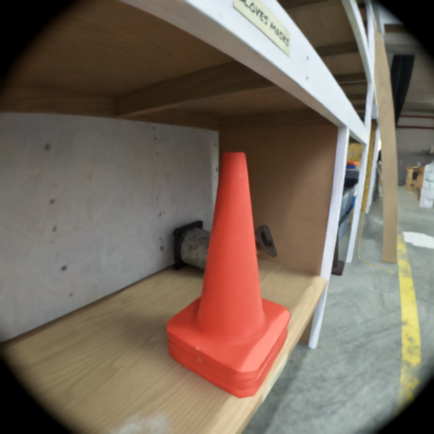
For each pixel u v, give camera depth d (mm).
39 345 577
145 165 904
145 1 151
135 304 802
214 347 513
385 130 1756
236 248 505
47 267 663
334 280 1733
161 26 309
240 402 465
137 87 621
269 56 271
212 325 540
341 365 981
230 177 488
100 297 829
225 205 497
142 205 923
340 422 720
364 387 855
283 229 1076
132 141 840
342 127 833
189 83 523
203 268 991
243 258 512
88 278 781
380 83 1680
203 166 1186
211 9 179
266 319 605
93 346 602
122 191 841
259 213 1135
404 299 1447
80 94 627
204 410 447
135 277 949
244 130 1091
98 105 678
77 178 702
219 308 526
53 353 559
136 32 322
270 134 1019
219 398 475
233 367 462
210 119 1114
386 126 1744
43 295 661
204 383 512
